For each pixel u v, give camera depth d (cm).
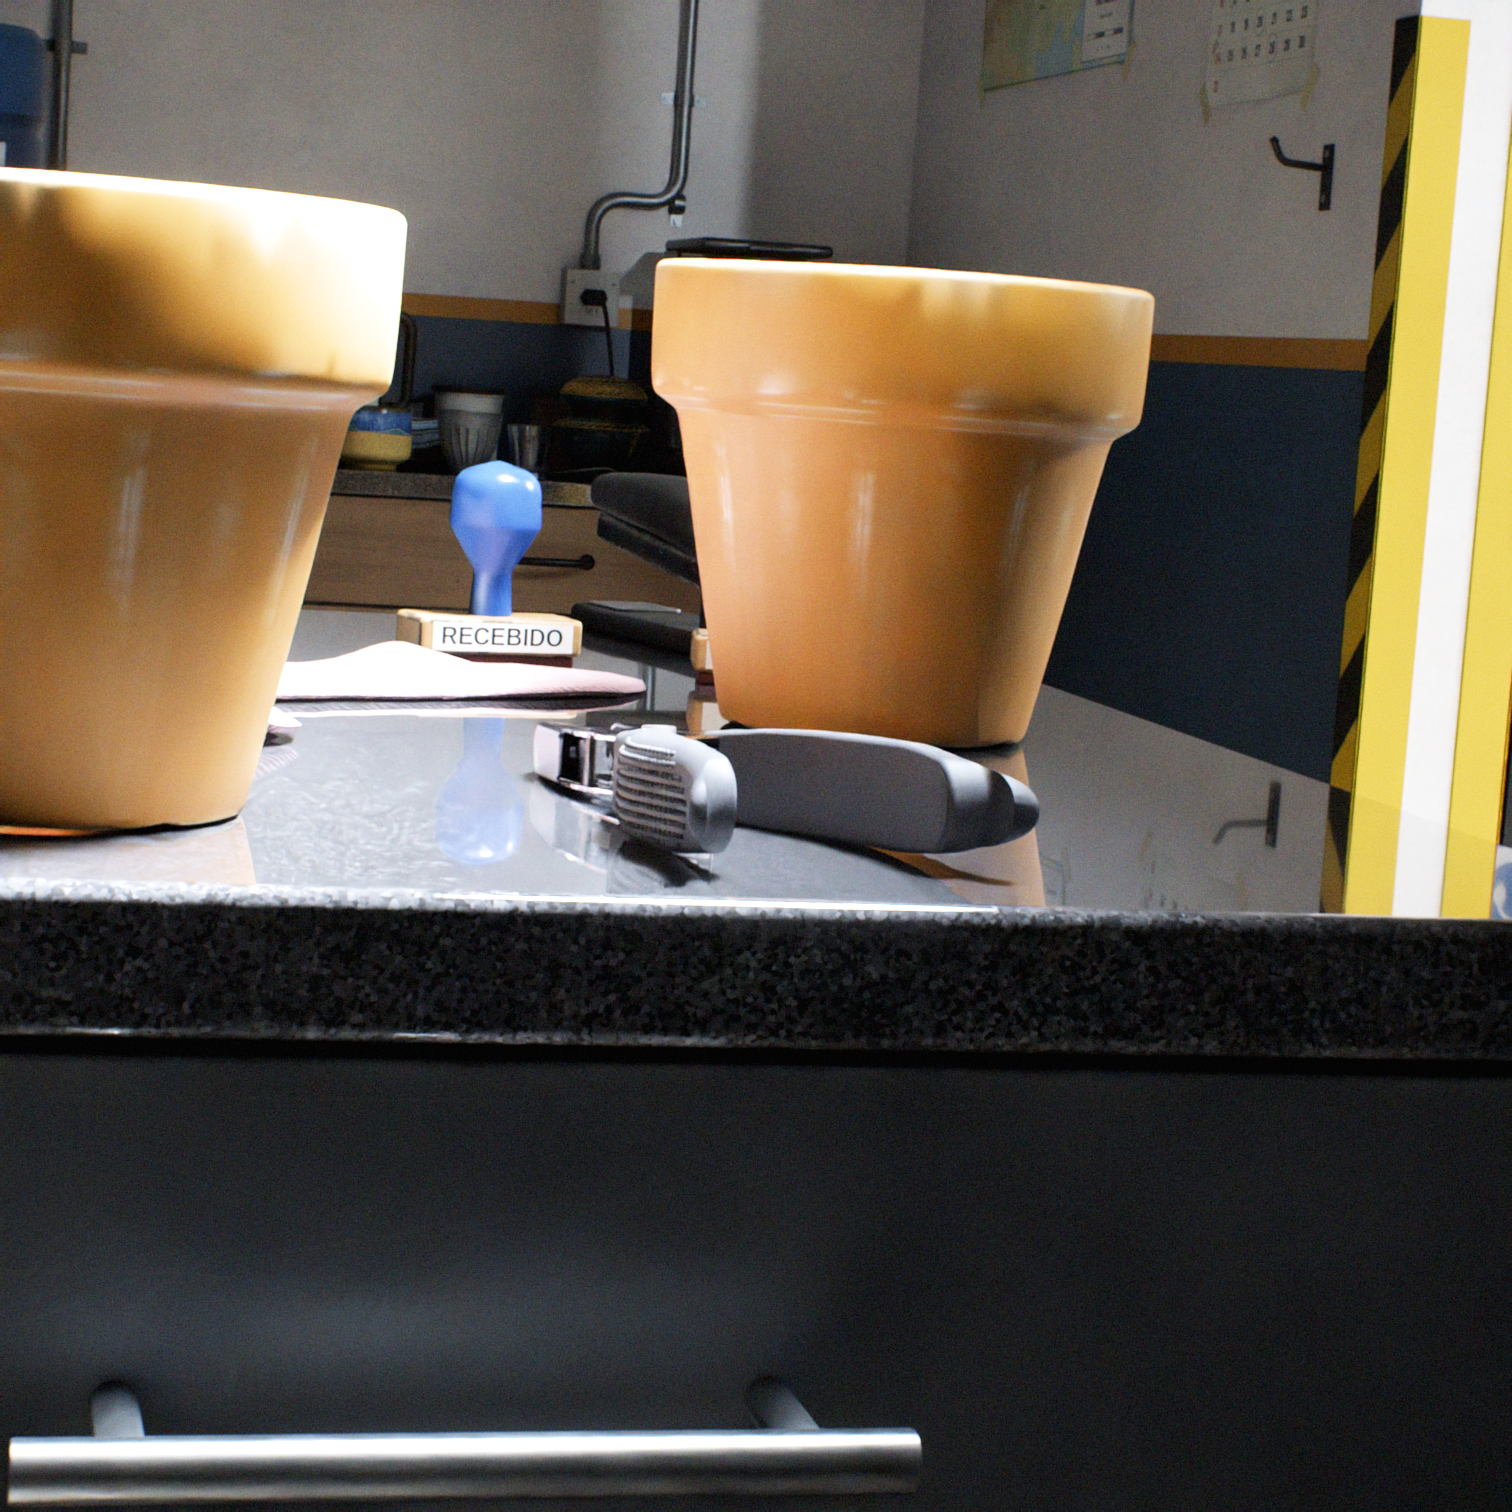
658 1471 61.7
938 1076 66.7
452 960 63.9
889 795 71.9
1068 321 89.7
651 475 123.4
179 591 66.9
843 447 89.9
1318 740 328.1
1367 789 319.4
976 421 89.2
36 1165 62.7
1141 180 383.8
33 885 62.0
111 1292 63.4
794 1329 66.6
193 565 66.9
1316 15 335.4
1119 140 391.6
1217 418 357.7
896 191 476.2
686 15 464.0
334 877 64.6
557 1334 65.5
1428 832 82.4
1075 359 90.1
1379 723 318.9
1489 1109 69.6
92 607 66.1
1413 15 313.2
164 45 450.4
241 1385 64.2
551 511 427.8
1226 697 352.1
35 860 64.2
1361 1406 69.7
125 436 65.3
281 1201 63.9
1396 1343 69.8
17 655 66.1
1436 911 69.7
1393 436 315.6
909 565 90.7
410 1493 60.8
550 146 464.0
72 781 67.2
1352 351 323.8
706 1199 65.9
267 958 63.1
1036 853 74.3
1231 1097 68.2
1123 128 390.4
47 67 447.2
